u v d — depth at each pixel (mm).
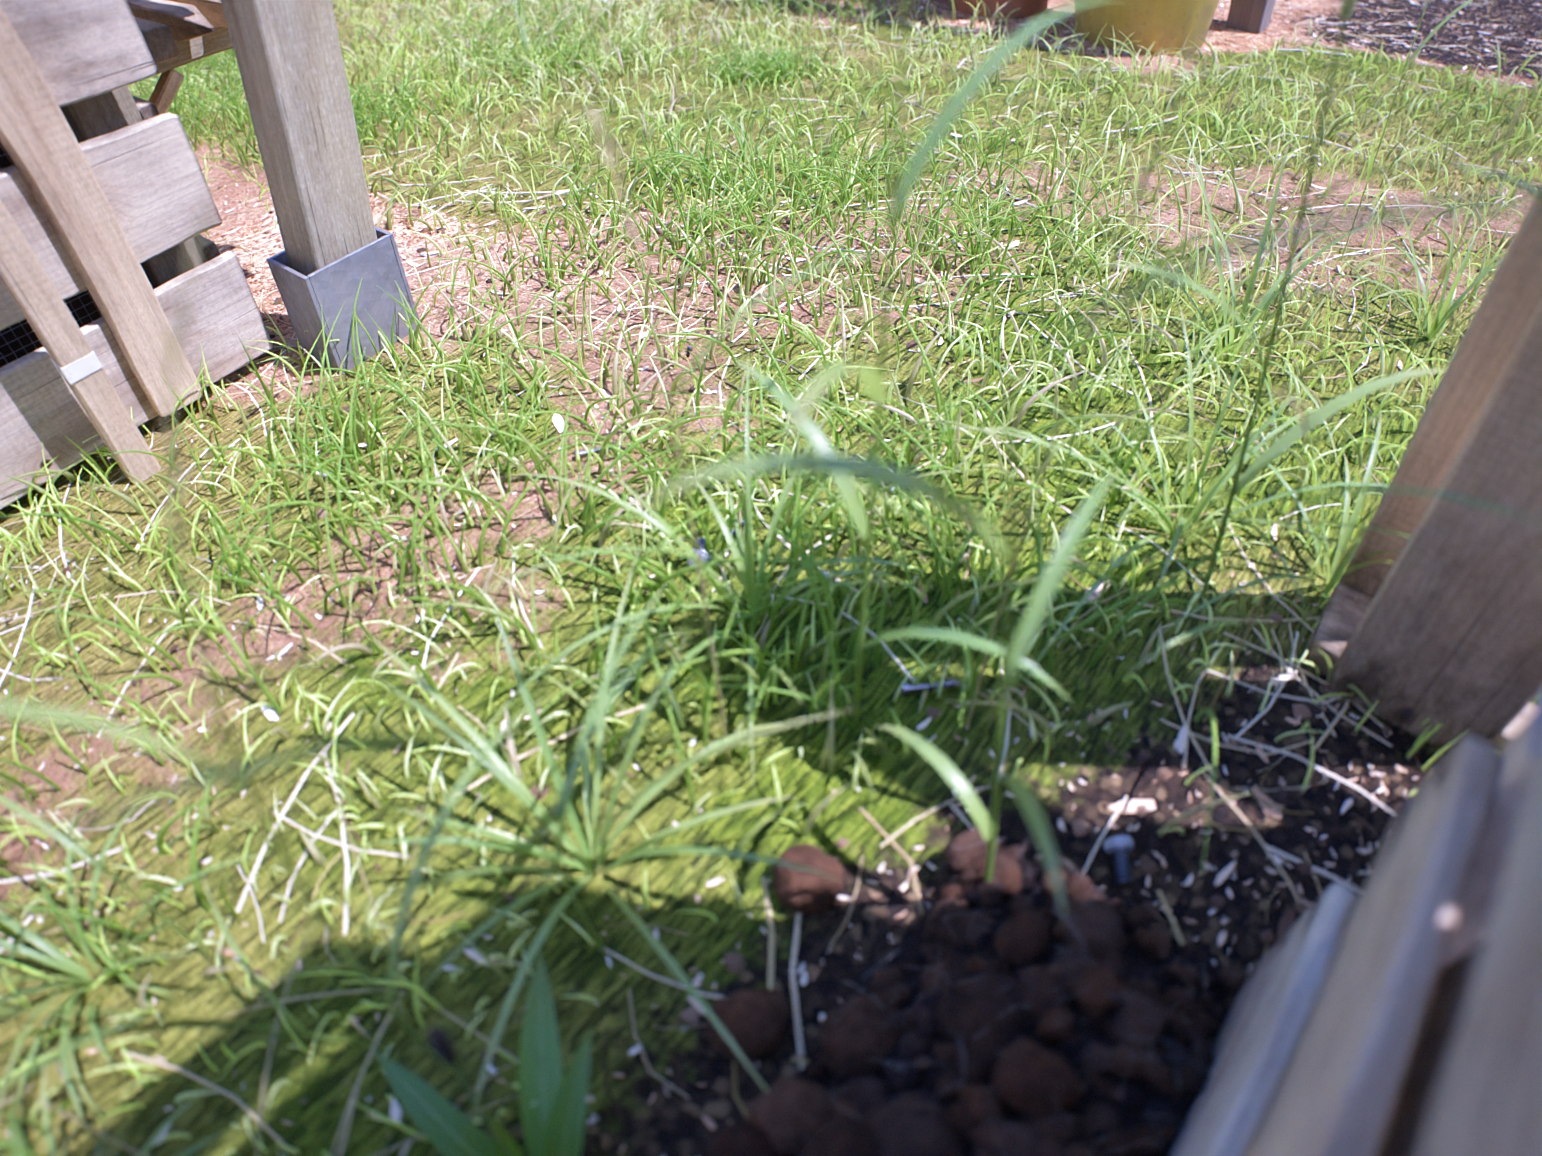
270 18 875
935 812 694
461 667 785
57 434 982
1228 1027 516
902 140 1461
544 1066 537
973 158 1482
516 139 1667
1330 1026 323
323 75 948
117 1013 432
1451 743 670
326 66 946
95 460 1050
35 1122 535
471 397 1043
